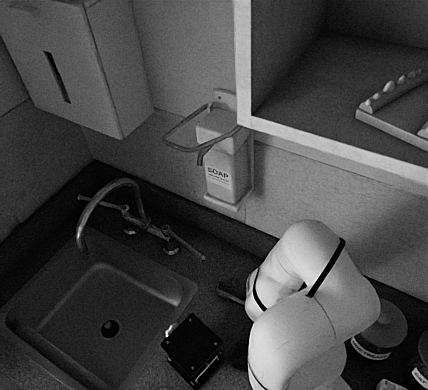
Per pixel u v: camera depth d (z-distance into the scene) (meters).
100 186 1.344
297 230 0.550
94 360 1.106
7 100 0.974
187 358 0.838
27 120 1.041
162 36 0.787
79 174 1.254
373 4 0.534
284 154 0.818
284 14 0.447
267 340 0.483
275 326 0.484
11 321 1.072
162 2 0.732
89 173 1.275
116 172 1.247
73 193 1.245
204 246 1.151
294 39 0.500
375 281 0.925
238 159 0.810
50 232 1.218
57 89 0.890
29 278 1.124
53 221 1.213
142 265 1.144
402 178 0.703
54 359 1.002
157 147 1.057
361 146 0.415
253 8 0.379
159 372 0.921
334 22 0.578
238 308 1.013
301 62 0.536
